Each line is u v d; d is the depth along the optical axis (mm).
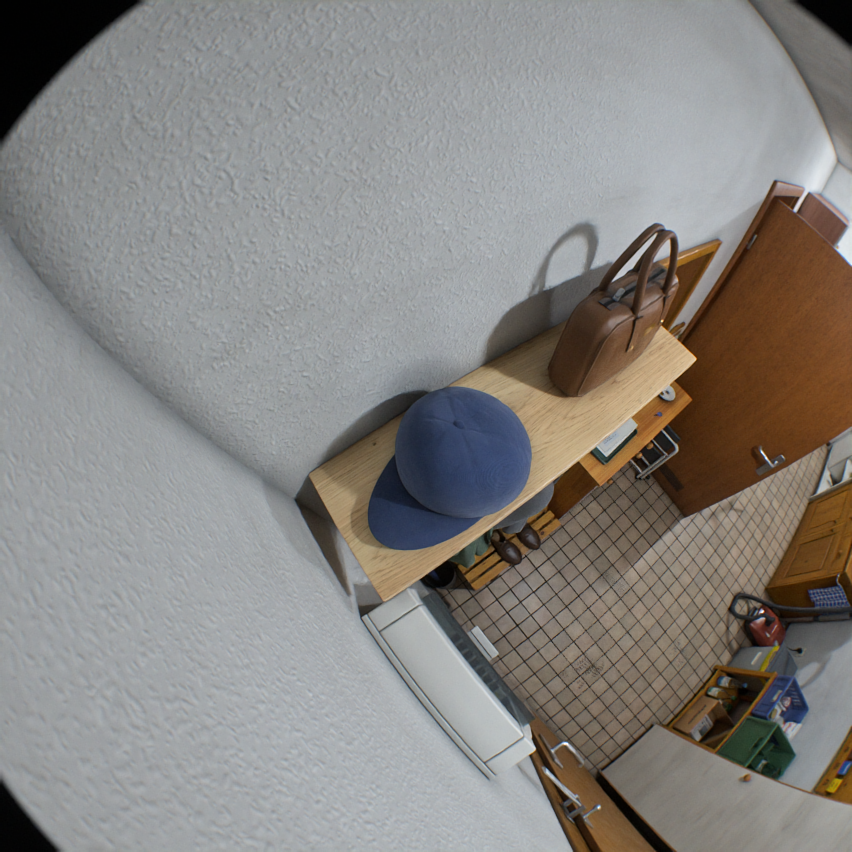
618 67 168
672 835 658
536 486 468
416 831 143
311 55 88
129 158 70
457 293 376
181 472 212
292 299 250
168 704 82
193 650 121
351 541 435
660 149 310
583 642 1890
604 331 387
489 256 353
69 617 57
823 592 1336
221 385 263
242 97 90
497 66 148
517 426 424
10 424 51
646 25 107
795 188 708
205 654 128
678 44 129
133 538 123
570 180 306
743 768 747
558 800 465
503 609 1982
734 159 396
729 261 973
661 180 377
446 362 481
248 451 353
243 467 359
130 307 147
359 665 312
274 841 64
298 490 489
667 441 1819
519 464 404
